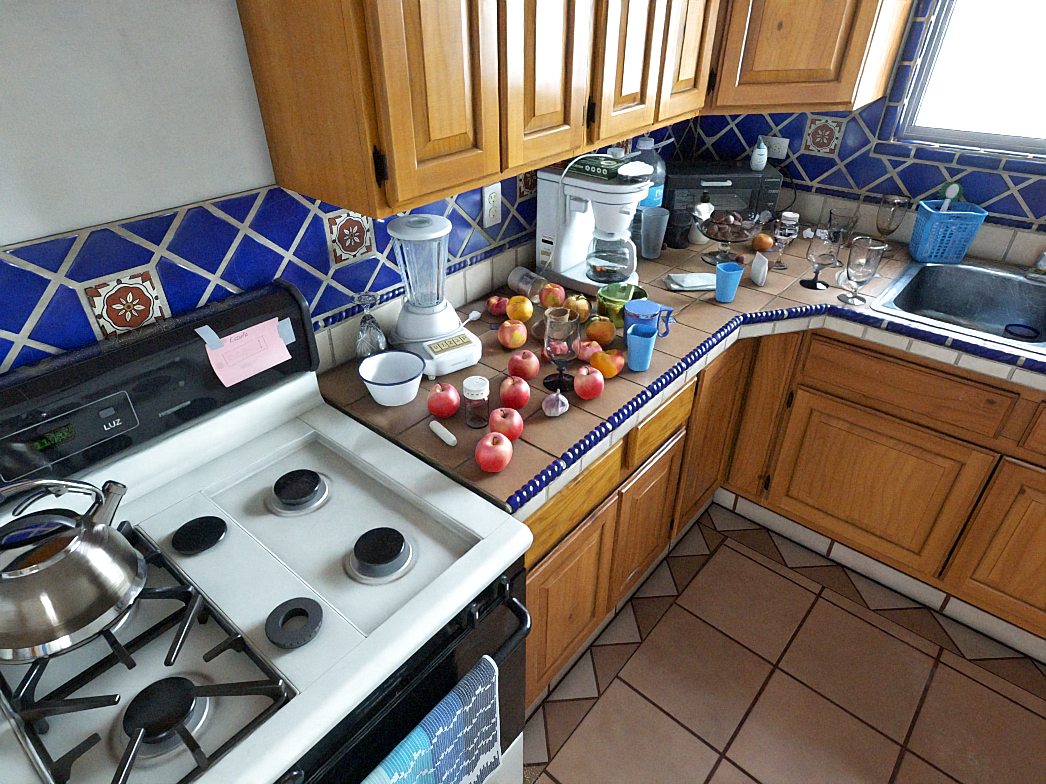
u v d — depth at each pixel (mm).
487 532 1125
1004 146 2028
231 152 1215
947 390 1765
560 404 1384
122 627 997
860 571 2212
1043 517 1751
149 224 1143
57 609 876
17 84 958
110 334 1159
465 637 1102
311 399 1440
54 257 1055
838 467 2065
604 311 1742
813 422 2060
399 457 1295
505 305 1789
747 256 2167
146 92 1080
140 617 1011
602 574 1738
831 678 1900
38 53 964
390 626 967
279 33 1094
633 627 2034
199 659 950
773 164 2423
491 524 1141
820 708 1825
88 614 903
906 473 1933
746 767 1692
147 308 1191
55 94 994
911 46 2020
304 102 1129
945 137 2113
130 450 1156
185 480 1239
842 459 2045
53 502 1108
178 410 1192
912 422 1880
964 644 2000
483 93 1193
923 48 2020
